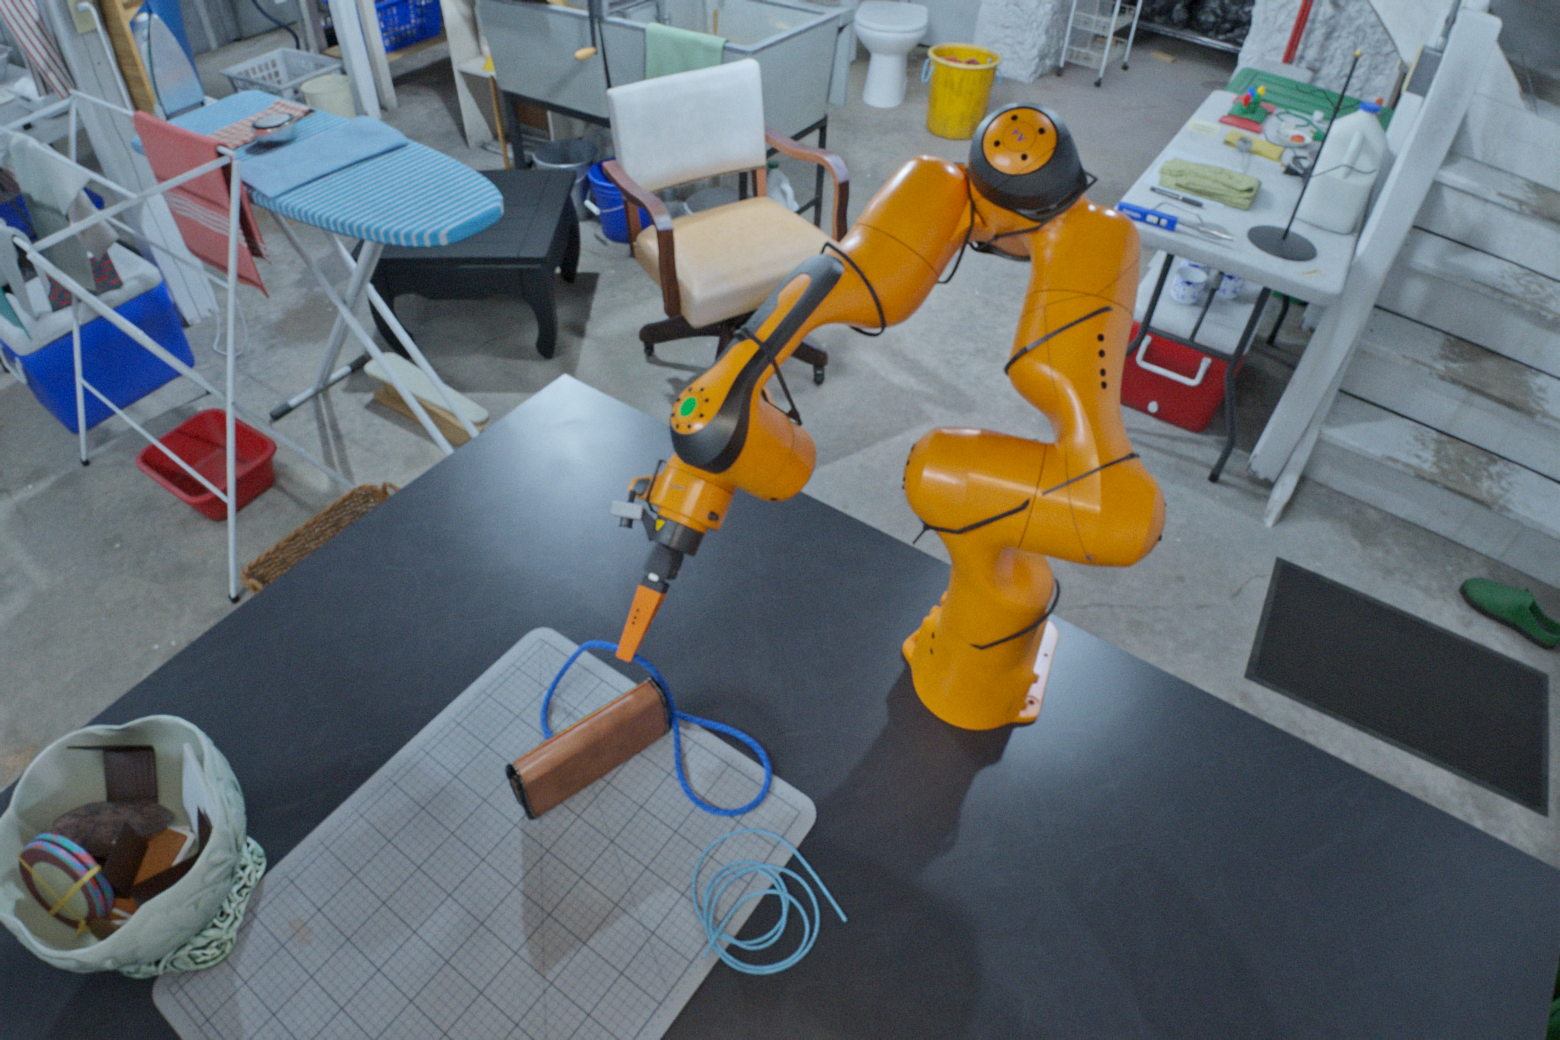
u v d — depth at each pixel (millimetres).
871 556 1247
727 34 3026
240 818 802
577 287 3141
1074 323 813
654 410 2653
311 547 2098
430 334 2919
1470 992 816
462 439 2518
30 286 2462
